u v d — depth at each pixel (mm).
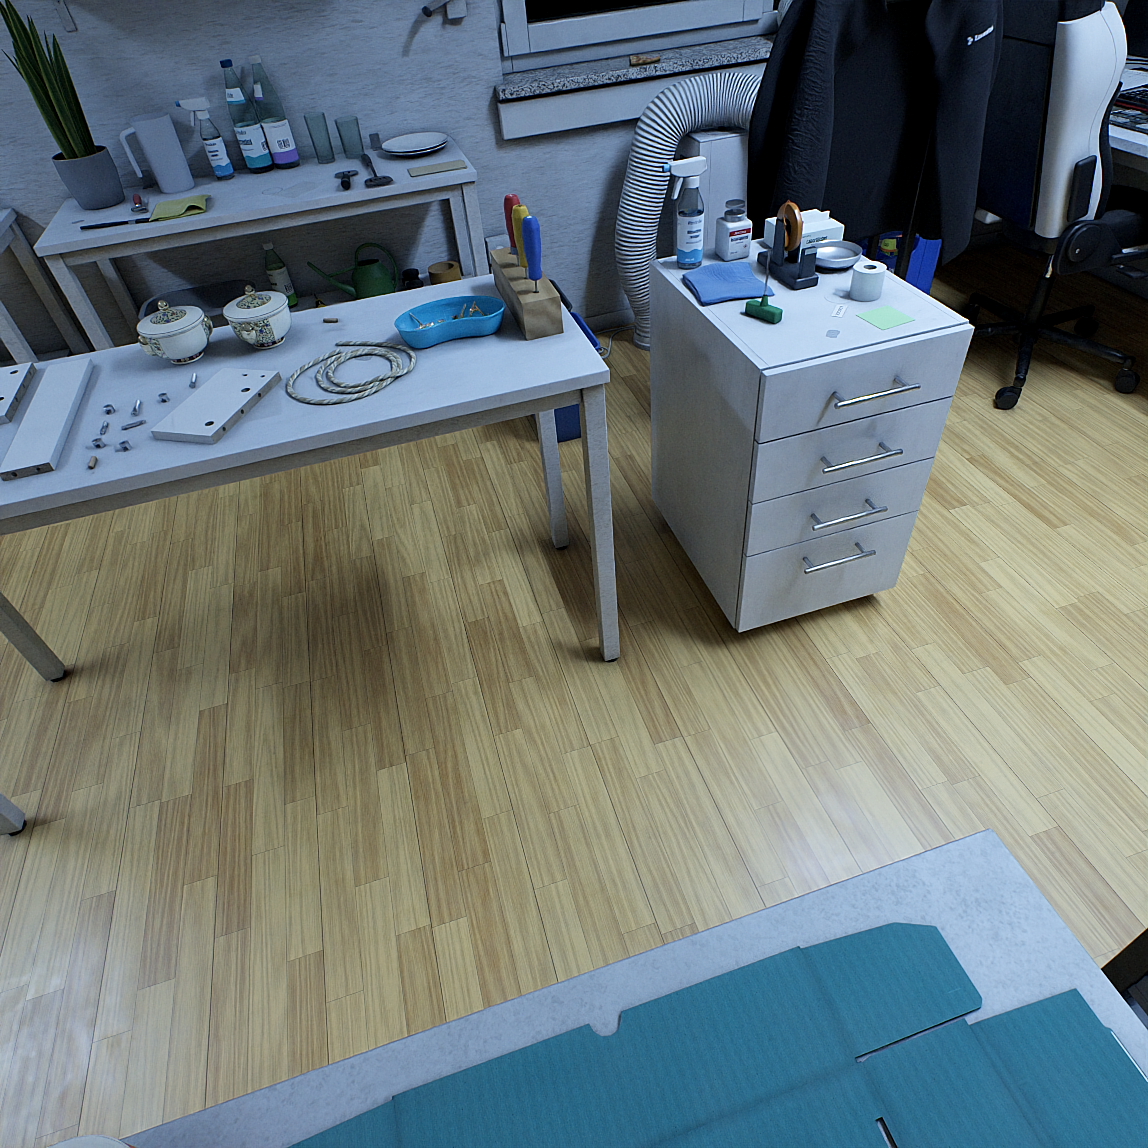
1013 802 1464
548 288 1343
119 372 1389
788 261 1563
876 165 1959
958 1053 459
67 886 1490
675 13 2535
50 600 2120
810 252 1463
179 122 2238
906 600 1868
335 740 1696
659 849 1451
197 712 1785
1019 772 1509
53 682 1891
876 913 525
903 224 2115
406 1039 491
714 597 1839
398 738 1686
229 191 2194
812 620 1845
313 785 1615
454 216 2586
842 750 1577
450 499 2317
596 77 2421
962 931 512
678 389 1708
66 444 1215
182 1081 1228
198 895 1456
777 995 490
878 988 488
